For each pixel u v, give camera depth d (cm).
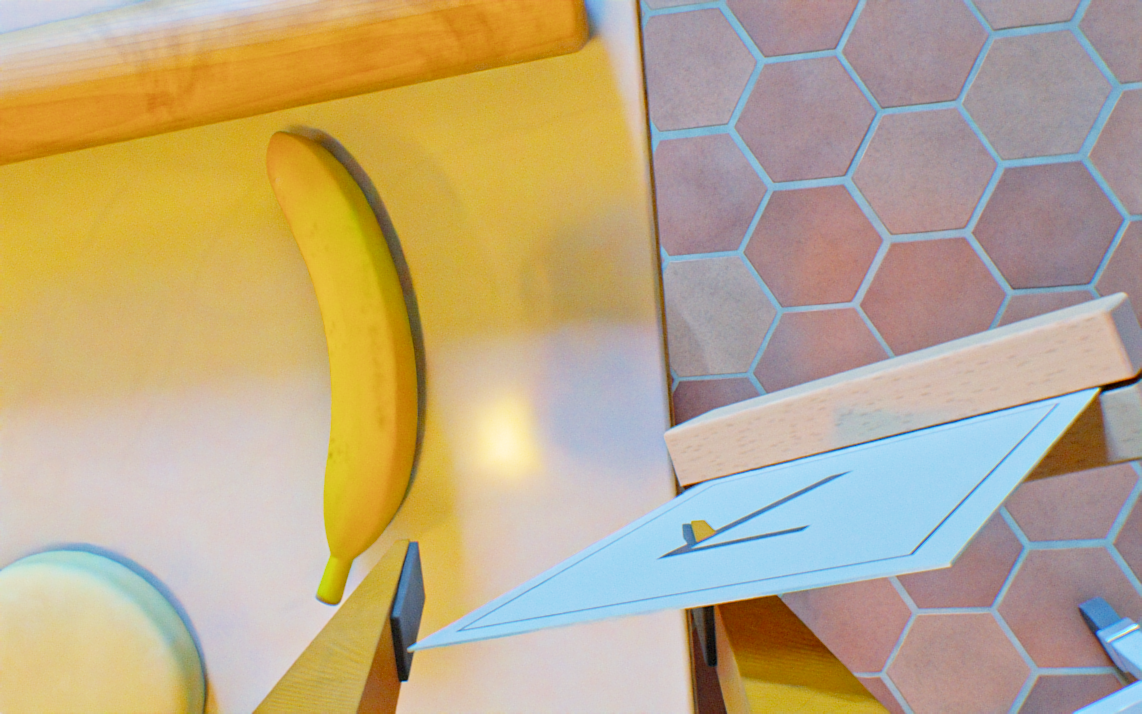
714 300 126.8
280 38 36.8
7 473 44.8
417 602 22.8
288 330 42.2
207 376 42.9
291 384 42.3
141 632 41.1
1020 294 120.9
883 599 125.3
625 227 39.7
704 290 127.0
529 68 40.0
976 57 120.3
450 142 40.7
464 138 40.5
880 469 23.3
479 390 41.0
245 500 42.9
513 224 40.4
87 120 39.0
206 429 43.1
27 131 39.4
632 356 39.9
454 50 36.5
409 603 21.8
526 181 40.2
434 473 41.5
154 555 43.8
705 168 126.2
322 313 39.2
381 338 38.5
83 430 44.1
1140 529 119.9
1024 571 122.3
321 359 42.0
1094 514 120.7
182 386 43.2
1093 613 116.6
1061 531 121.4
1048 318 26.3
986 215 121.0
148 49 37.6
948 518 16.7
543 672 41.1
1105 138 118.3
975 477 19.1
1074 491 120.9
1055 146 119.3
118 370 43.6
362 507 39.1
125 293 43.4
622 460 40.2
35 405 44.4
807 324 125.1
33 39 38.9
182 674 41.6
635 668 40.5
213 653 43.6
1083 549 121.1
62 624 41.2
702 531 22.4
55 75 38.3
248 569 43.1
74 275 43.7
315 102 39.1
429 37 36.2
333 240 38.6
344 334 38.7
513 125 40.2
